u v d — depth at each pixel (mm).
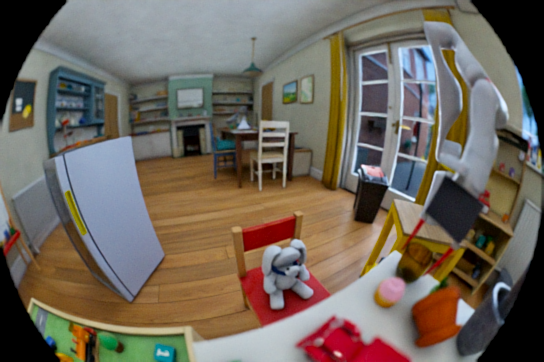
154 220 1344
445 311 90
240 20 1451
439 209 192
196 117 4056
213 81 4275
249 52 2624
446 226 172
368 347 103
